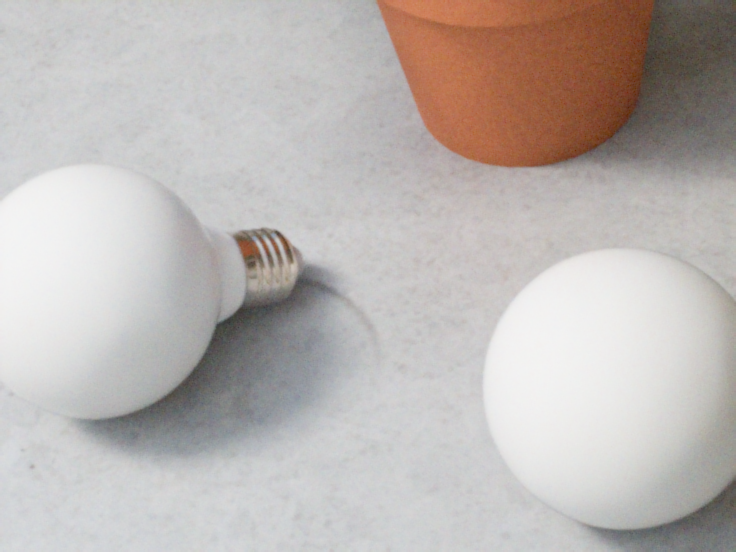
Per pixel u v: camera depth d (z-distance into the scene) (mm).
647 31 667
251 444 612
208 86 733
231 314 630
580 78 645
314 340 638
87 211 580
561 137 667
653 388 515
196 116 722
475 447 598
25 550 597
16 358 582
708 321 525
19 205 588
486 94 649
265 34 749
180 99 730
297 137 706
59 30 769
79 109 735
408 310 641
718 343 524
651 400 515
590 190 666
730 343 527
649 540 566
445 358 624
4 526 604
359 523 585
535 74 638
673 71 701
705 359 520
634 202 659
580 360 519
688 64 702
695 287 532
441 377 619
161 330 582
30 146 724
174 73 741
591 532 571
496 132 665
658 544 565
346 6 753
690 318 523
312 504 593
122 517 600
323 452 606
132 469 612
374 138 700
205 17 761
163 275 581
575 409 519
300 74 730
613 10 628
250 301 633
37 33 770
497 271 647
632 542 566
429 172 684
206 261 598
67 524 601
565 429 521
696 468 523
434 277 649
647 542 566
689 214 652
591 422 518
